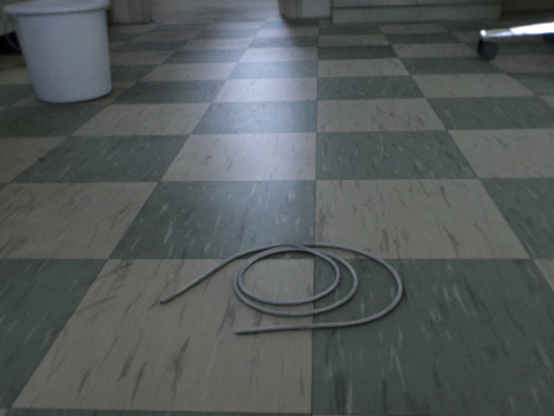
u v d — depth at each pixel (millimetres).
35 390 613
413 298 742
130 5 3402
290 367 631
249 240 902
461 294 746
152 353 661
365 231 916
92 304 756
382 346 657
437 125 1408
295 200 1035
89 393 606
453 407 569
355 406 575
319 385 604
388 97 1669
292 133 1393
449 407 569
